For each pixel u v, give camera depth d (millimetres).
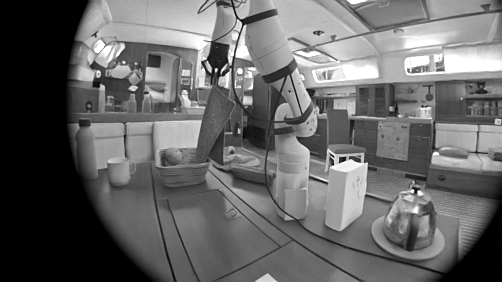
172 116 1452
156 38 2183
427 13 1370
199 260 263
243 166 731
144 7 1345
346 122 2853
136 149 1087
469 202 1390
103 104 1139
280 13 1767
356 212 444
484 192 1389
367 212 475
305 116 436
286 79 390
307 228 409
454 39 1766
